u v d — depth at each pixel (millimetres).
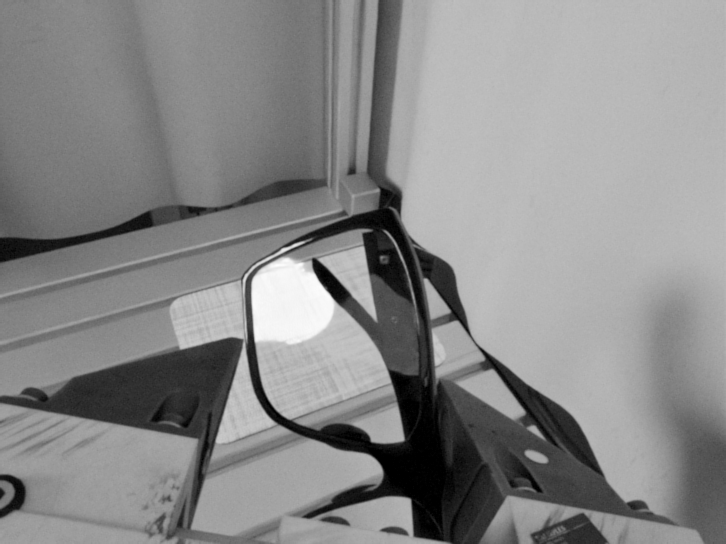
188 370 140
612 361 317
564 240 302
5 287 422
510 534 109
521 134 307
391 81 453
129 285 429
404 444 155
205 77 415
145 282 432
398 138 483
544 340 349
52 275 433
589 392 343
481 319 389
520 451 138
